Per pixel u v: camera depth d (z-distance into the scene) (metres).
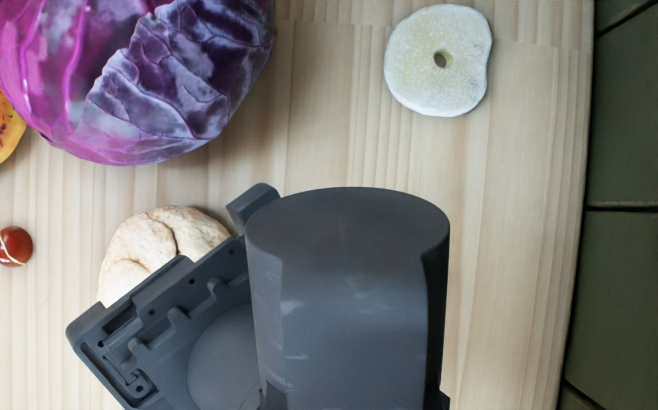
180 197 0.471
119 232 0.448
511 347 0.474
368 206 0.204
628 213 0.380
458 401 0.488
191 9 0.318
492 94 0.431
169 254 0.436
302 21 0.432
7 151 0.454
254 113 0.451
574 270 0.456
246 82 0.366
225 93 0.356
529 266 0.458
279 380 0.208
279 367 0.205
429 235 0.186
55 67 0.331
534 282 0.461
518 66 0.424
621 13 0.371
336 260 0.178
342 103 0.444
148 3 0.313
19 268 0.495
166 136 0.365
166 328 0.291
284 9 0.431
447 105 0.426
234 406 0.266
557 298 0.462
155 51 0.325
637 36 0.350
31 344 0.510
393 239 0.185
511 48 0.421
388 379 0.178
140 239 0.439
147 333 0.288
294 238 0.191
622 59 0.374
